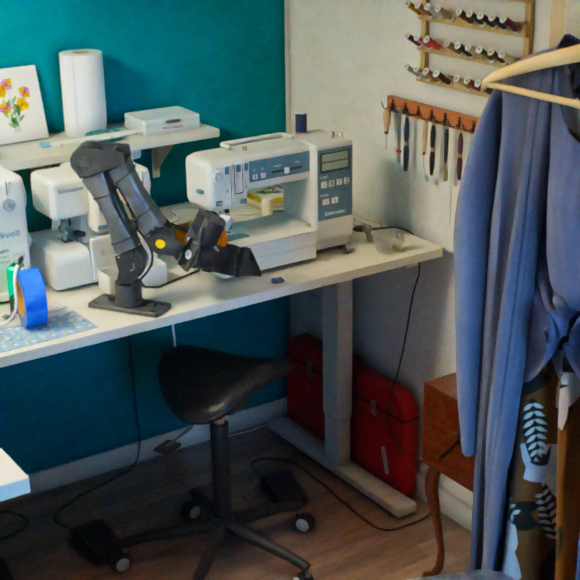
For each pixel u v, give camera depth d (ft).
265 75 12.347
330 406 12.278
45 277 9.931
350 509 11.844
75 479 12.411
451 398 9.801
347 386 12.150
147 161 11.872
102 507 11.947
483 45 9.986
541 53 5.896
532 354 6.326
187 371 10.233
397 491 11.921
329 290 11.850
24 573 10.900
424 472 11.933
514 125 6.075
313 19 11.919
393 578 10.744
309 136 10.513
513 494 6.628
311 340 12.913
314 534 11.434
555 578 6.773
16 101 10.823
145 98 11.664
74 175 9.752
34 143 10.835
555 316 5.943
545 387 6.430
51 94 11.119
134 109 11.632
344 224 10.629
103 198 9.083
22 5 10.730
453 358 11.176
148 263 10.081
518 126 6.059
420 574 10.796
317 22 11.874
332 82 11.871
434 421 10.057
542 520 6.686
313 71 12.104
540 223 6.074
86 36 11.148
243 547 11.244
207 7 11.757
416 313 11.506
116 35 11.311
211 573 10.857
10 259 9.519
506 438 6.463
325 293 11.921
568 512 6.370
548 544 6.737
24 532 11.540
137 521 11.695
